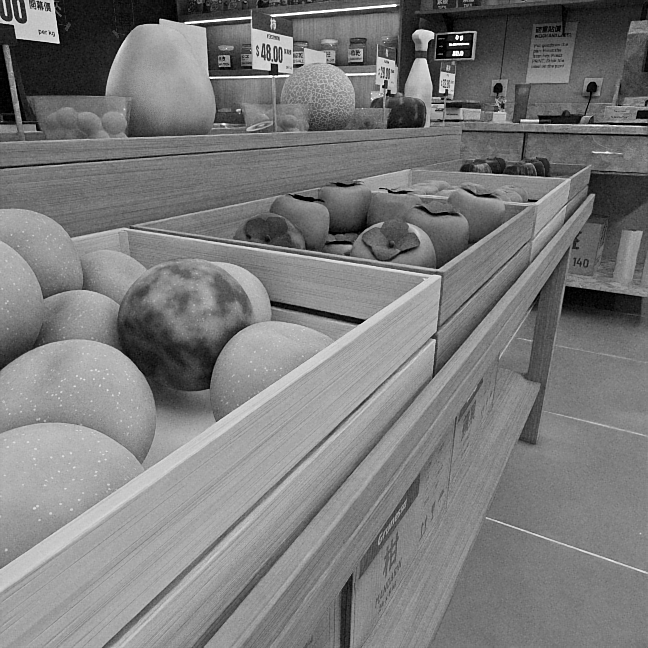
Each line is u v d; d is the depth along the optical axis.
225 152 0.683
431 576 0.898
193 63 0.702
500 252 0.584
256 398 0.225
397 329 0.342
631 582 1.145
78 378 0.272
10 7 0.460
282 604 0.226
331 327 0.458
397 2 2.968
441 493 0.994
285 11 3.295
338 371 0.278
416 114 1.336
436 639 1.014
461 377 0.441
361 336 0.295
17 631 0.140
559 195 0.936
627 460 1.555
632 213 2.958
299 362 0.296
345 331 0.452
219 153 0.673
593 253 2.656
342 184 0.711
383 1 3.002
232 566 0.224
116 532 0.164
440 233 0.510
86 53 3.238
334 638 0.643
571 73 2.900
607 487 1.439
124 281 0.466
